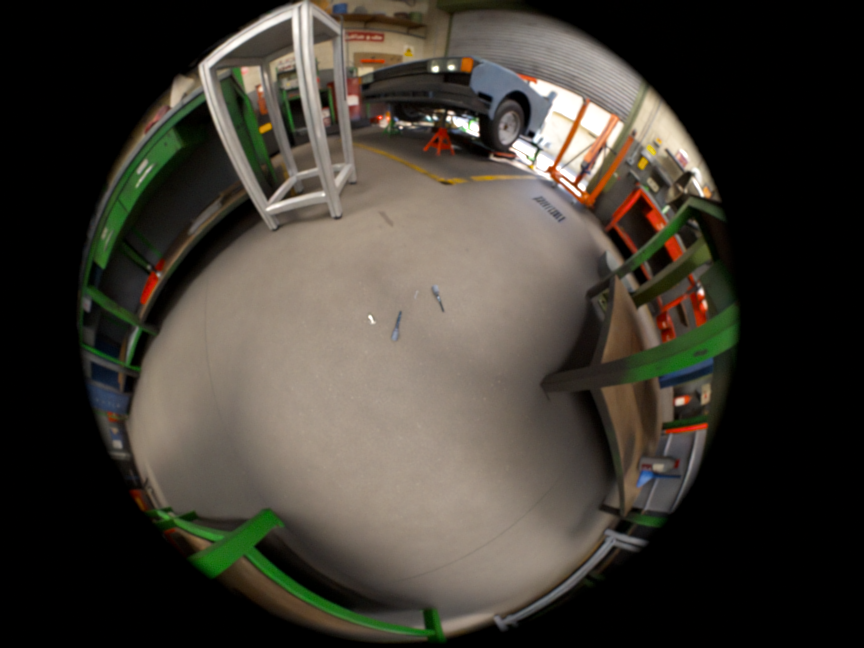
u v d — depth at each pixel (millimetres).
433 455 349
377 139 1288
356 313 487
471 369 443
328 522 218
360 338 461
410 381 426
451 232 638
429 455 349
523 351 468
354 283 524
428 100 562
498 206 771
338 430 361
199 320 421
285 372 404
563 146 754
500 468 324
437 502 283
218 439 255
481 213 718
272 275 525
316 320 472
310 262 551
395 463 336
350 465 323
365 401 398
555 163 996
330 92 924
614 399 195
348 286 519
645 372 95
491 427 379
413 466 334
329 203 554
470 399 412
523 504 249
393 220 647
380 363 439
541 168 1615
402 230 625
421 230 630
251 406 344
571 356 464
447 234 631
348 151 574
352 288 517
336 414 378
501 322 501
